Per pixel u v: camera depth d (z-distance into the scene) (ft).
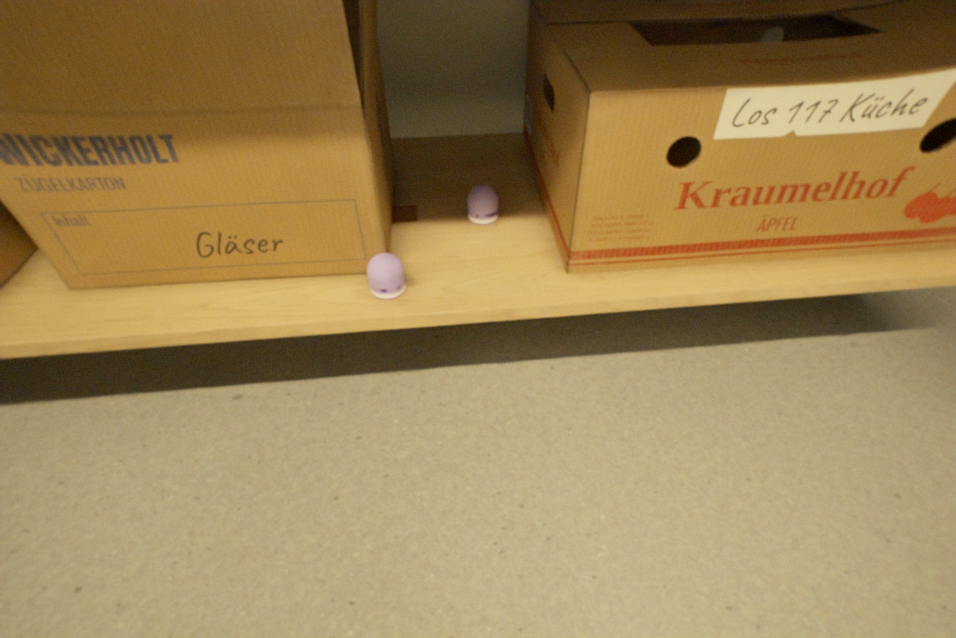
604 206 2.209
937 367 2.964
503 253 2.538
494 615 2.047
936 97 2.052
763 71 2.045
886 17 2.537
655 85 1.940
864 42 2.263
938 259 2.492
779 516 2.334
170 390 2.845
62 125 1.895
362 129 1.993
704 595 2.098
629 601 2.083
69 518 2.336
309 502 2.382
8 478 2.484
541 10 2.678
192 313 2.226
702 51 2.212
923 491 2.428
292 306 2.258
